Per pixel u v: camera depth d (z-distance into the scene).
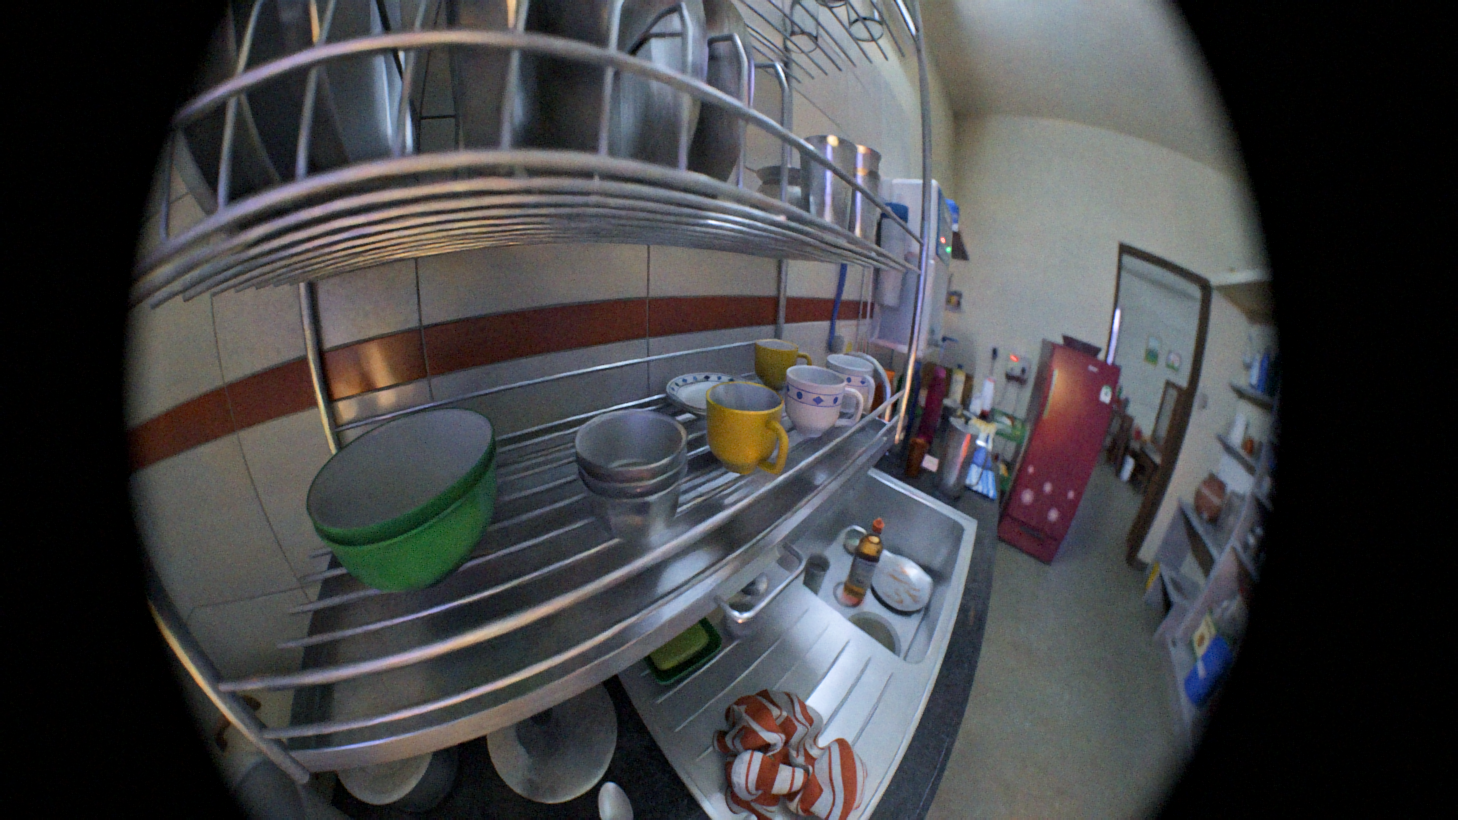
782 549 0.251
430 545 0.119
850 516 0.945
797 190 0.386
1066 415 1.106
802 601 0.512
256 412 0.109
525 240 0.270
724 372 0.559
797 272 0.628
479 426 0.208
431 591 0.172
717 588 0.200
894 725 0.284
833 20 0.511
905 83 0.875
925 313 0.803
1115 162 0.637
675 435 0.243
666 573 0.235
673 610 0.204
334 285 0.167
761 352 0.490
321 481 0.104
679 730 0.315
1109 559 0.951
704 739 0.305
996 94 1.168
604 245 0.365
